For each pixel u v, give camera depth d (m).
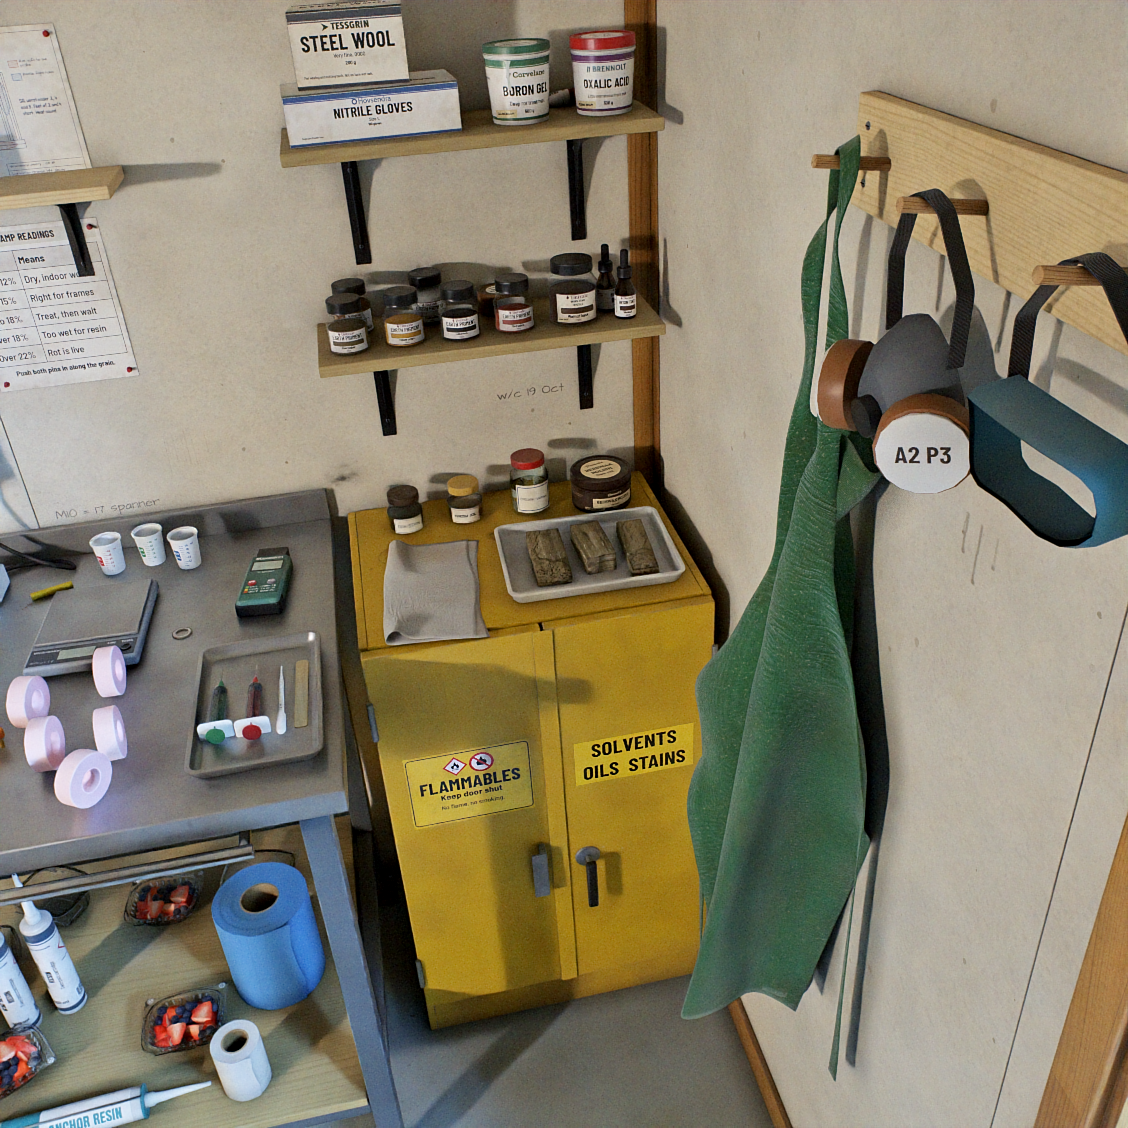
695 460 1.762
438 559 1.792
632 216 1.784
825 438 1.054
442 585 1.725
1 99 1.519
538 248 1.782
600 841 1.869
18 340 1.687
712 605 1.660
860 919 1.353
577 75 1.542
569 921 1.952
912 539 1.060
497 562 1.778
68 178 1.531
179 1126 1.704
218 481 1.874
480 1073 1.988
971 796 1.022
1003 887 0.989
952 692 1.028
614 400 1.950
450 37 1.597
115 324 1.705
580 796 1.806
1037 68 0.764
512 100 1.509
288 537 1.885
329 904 1.494
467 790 1.747
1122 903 0.790
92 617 1.655
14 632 1.680
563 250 1.793
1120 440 0.666
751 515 1.528
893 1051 1.313
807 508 1.096
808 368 1.082
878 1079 1.377
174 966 1.962
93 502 1.847
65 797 1.309
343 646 2.097
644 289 1.852
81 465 1.810
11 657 1.624
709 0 1.379
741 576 1.616
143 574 1.806
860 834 1.222
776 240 1.283
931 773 1.097
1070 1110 0.904
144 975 1.948
